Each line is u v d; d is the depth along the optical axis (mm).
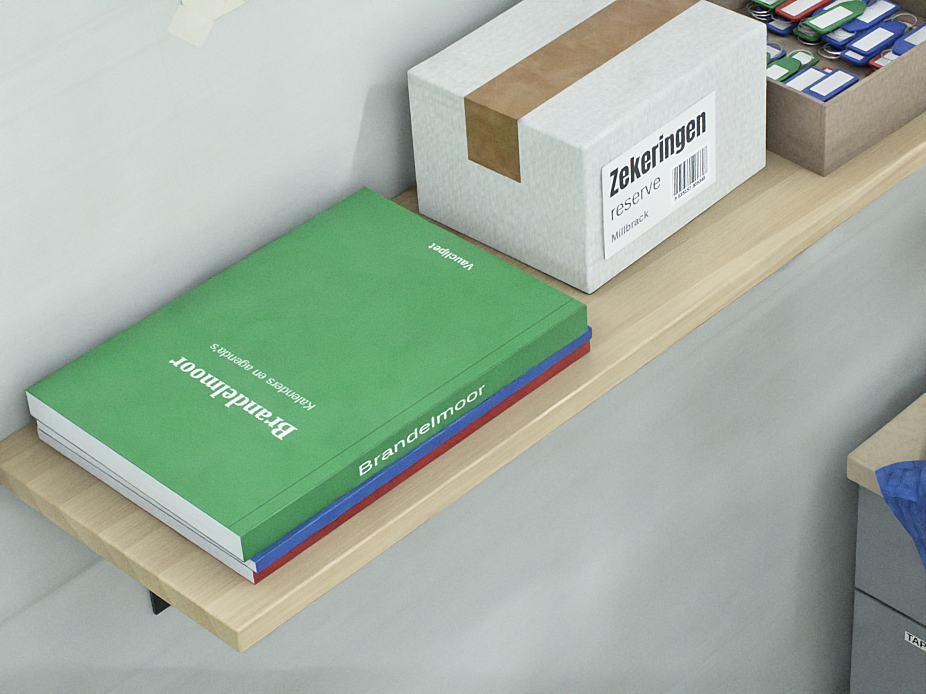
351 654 2065
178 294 1751
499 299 1699
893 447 2449
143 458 1593
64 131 1616
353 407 1620
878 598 2547
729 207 1838
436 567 2102
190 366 1663
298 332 1684
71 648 1816
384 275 1728
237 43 1696
